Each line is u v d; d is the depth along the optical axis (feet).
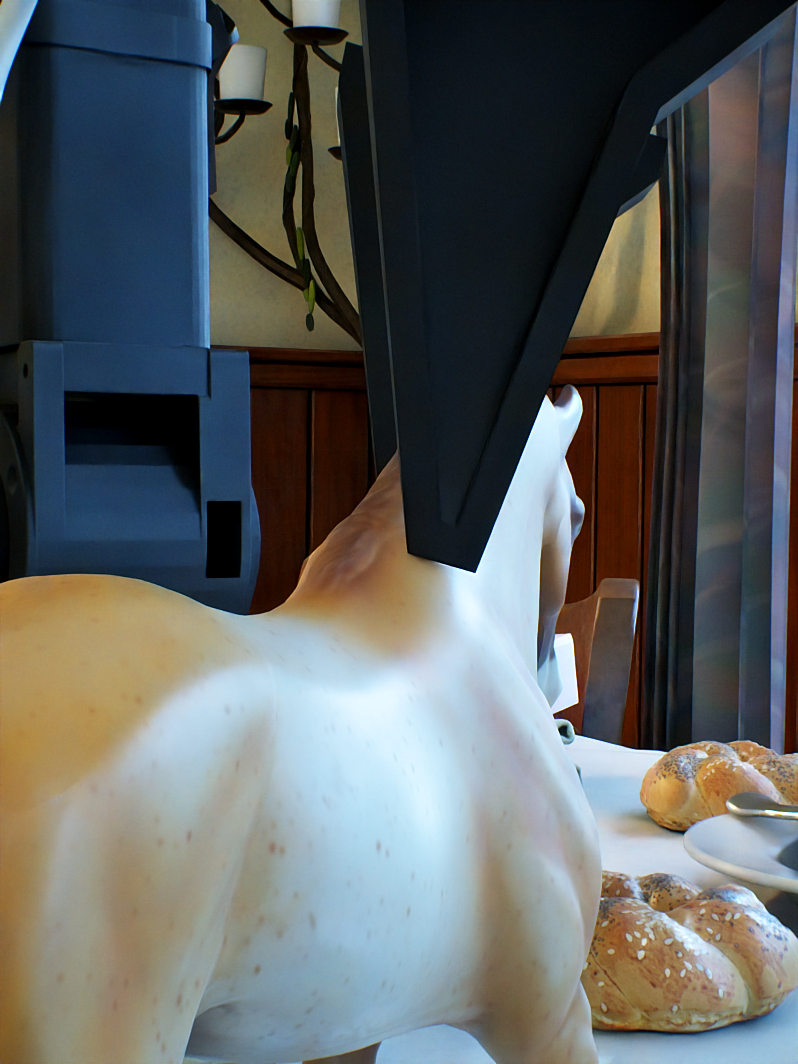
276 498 9.658
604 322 8.309
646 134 0.950
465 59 0.986
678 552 6.717
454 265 0.995
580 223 0.965
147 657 0.788
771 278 6.396
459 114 0.989
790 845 2.748
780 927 2.124
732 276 6.558
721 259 6.568
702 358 6.704
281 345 9.707
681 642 6.744
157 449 1.778
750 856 2.601
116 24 1.757
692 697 6.626
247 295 9.620
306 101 9.245
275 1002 0.849
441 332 0.998
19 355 1.719
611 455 8.167
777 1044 2.035
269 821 0.830
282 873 0.832
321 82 9.760
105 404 1.815
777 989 2.094
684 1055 1.991
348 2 9.811
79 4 1.739
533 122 0.989
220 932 0.807
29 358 1.702
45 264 1.726
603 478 8.215
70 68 1.738
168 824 0.769
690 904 2.129
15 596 0.820
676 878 2.244
